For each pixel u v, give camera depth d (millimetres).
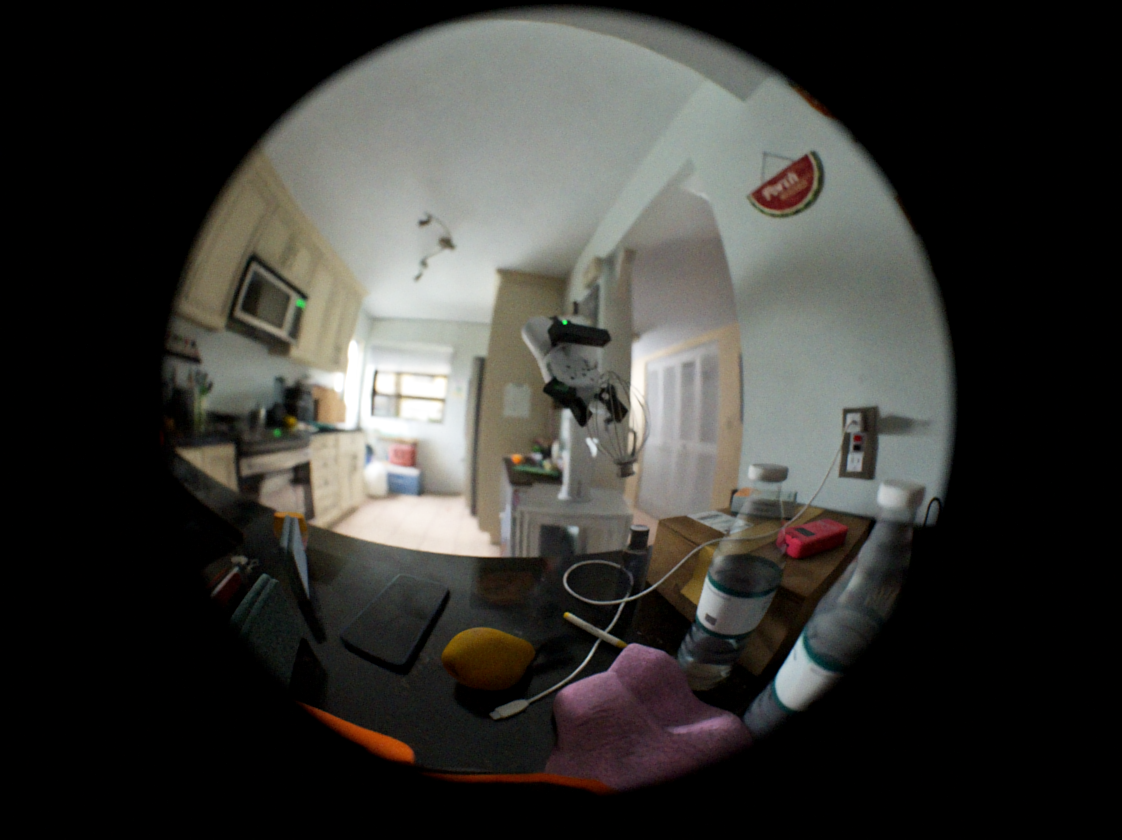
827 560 125
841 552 124
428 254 1873
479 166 1002
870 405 202
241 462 590
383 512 2277
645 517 3034
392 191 1058
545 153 933
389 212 1250
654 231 1099
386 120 515
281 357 1405
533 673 146
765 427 441
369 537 1674
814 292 305
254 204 400
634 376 3831
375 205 1138
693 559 243
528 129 766
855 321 223
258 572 113
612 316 1426
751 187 388
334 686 52
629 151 863
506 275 2242
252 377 1039
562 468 1566
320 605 139
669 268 1415
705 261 1251
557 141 847
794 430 366
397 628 157
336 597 167
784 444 387
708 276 1399
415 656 135
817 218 243
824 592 105
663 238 1140
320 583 174
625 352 1431
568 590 298
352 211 1115
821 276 280
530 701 108
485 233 1659
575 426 916
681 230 1041
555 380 460
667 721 67
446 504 2978
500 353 2228
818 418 313
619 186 1138
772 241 381
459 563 340
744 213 441
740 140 346
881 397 180
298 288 1167
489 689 106
